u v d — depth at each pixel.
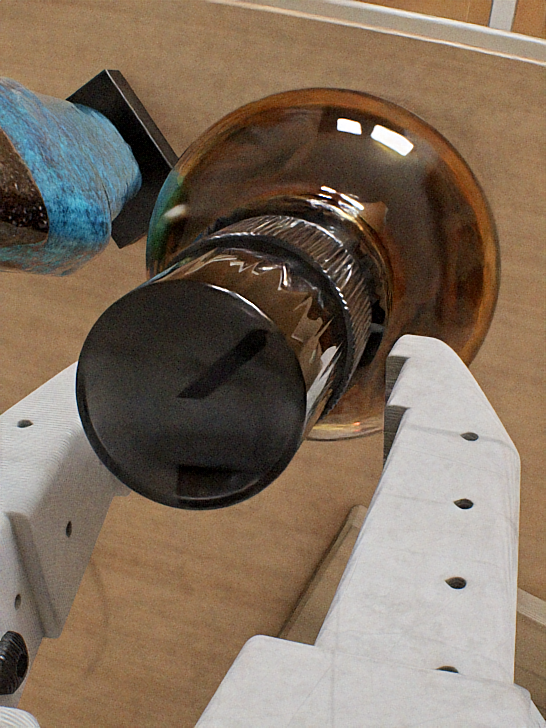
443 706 0.058
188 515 0.263
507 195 0.231
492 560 0.084
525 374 0.239
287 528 0.259
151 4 0.236
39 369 0.263
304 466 0.254
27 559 0.095
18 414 0.105
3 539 0.091
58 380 0.110
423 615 0.079
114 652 0.277
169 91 0.240
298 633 0.252
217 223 0.119
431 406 0.104
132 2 0.237
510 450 0.098
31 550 0.094
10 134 0.162
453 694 0.060
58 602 0.100
